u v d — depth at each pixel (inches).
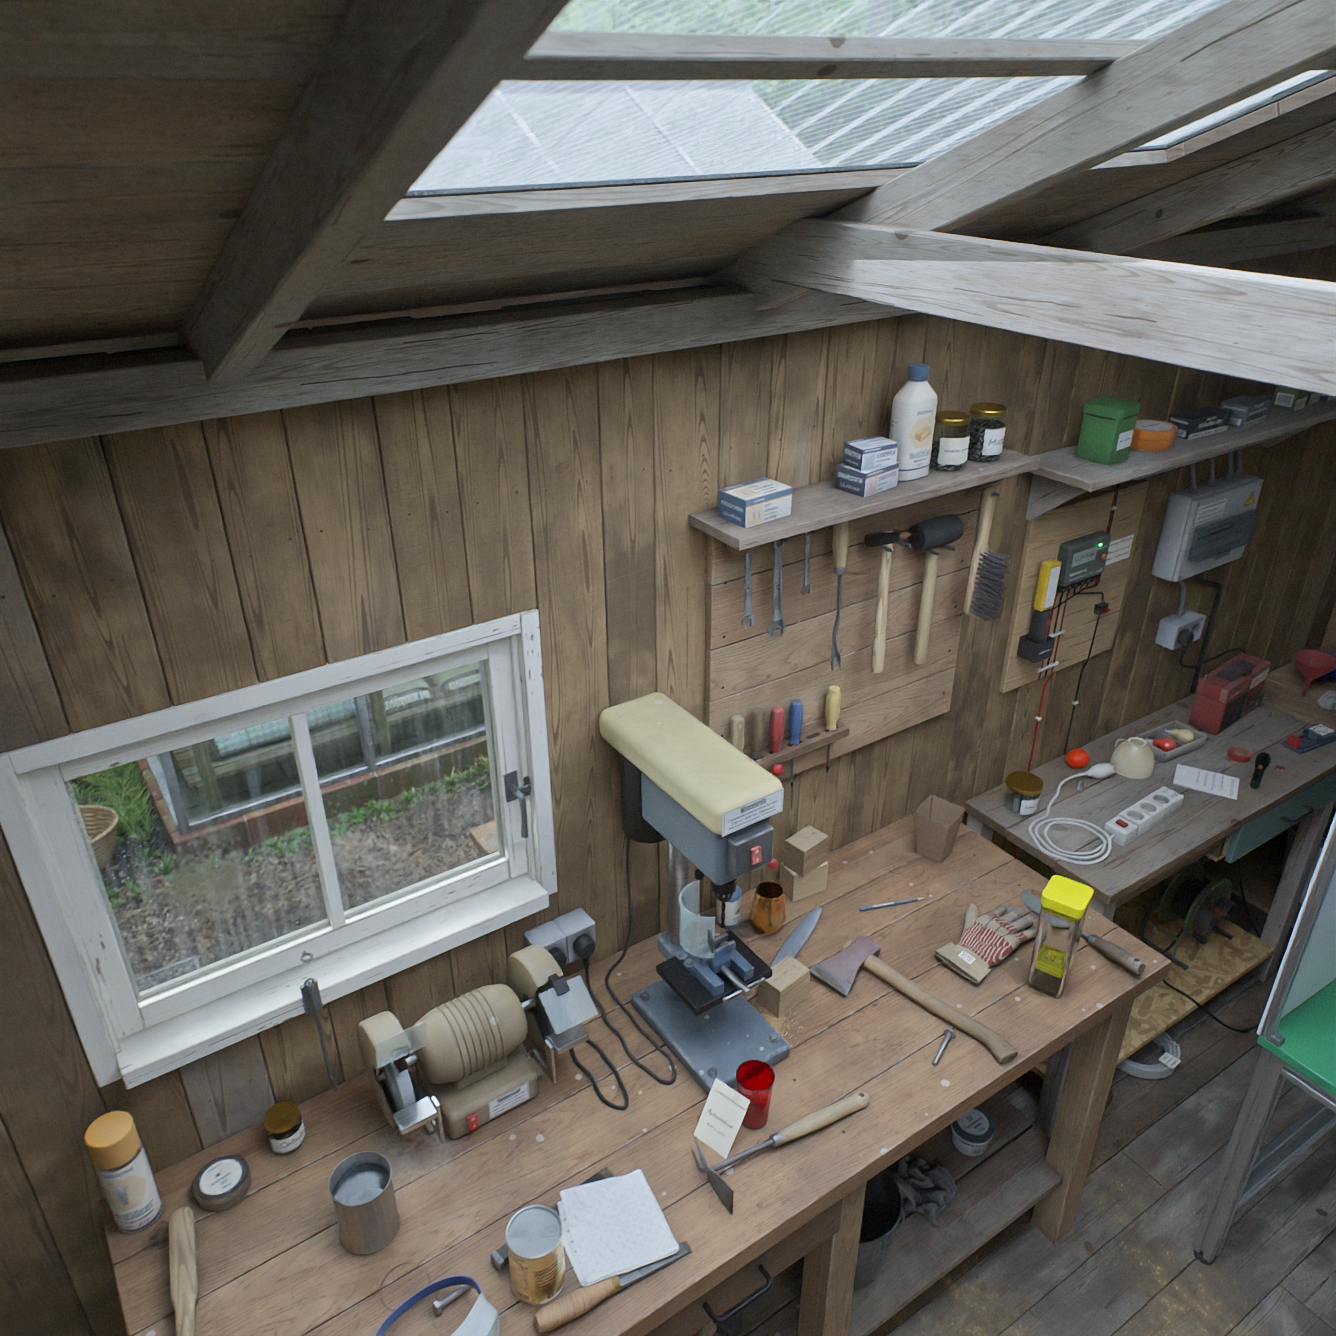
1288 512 122.82
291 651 61.19
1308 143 68.08
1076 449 93.77
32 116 27.80
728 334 66.08
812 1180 69.44
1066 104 45.88
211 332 46.84
